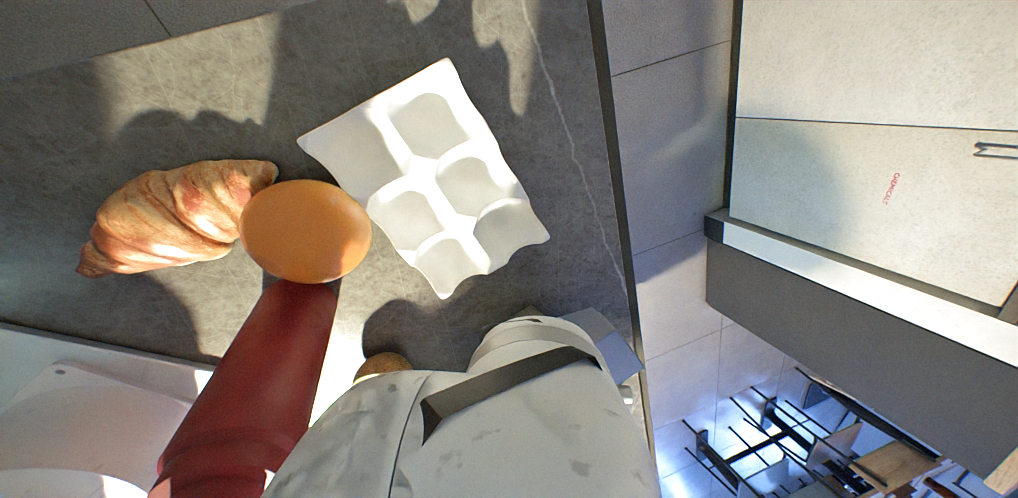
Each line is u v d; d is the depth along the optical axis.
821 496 1.897
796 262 1.265
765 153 1.218
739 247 1.486
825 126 1.012
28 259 0.226
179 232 0.209
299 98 0.226
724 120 1.377
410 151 0.229
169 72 0.203
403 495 0.097
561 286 0.365
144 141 0.214
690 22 1.159
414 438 0.106
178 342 0.279
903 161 0.884
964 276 0.871
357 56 0.224
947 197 0.838
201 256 0.224
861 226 1.037
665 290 1.754
